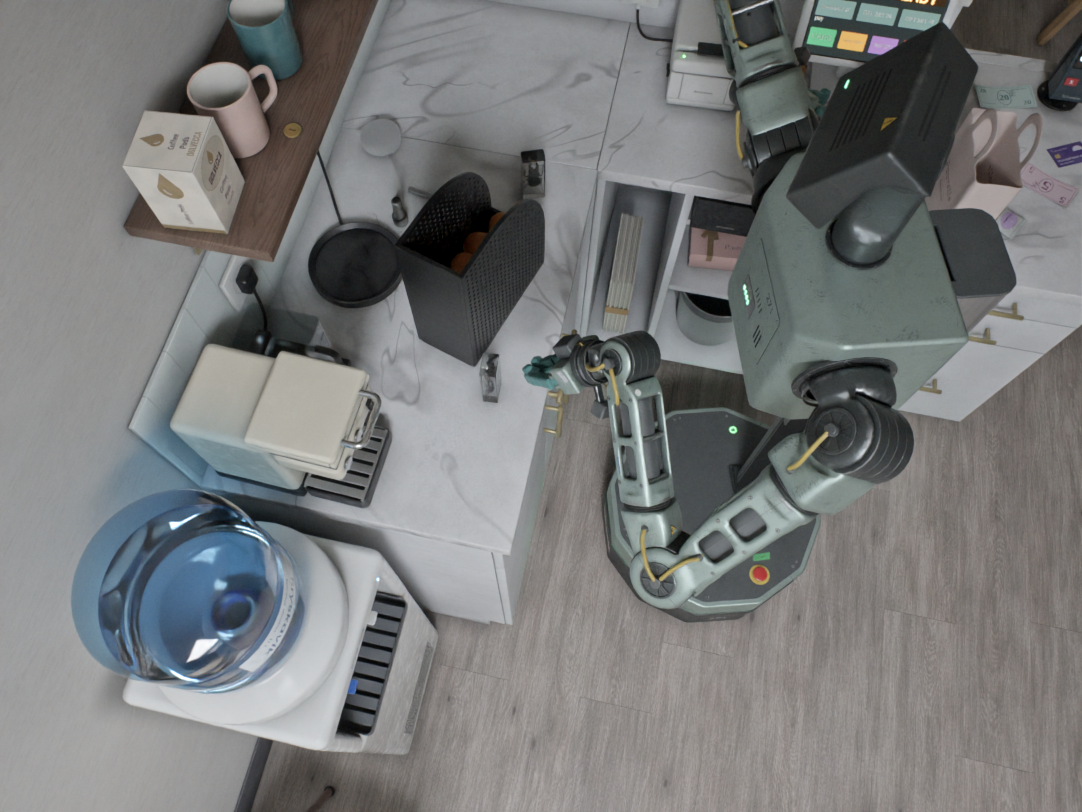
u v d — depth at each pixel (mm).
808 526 2018
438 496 1394
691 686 2120
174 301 1229
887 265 1003
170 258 1195
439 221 1332
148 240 1133
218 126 1047
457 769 2047
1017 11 3058
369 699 1480
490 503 1388
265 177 1094
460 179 1329
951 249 1054
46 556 1048
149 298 1162
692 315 2277
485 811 2009
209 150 983
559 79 1763
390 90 1756
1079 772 2030
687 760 2050
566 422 2417
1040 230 1763
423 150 1690
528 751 2062
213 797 1770
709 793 2020
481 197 1447
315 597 1225
